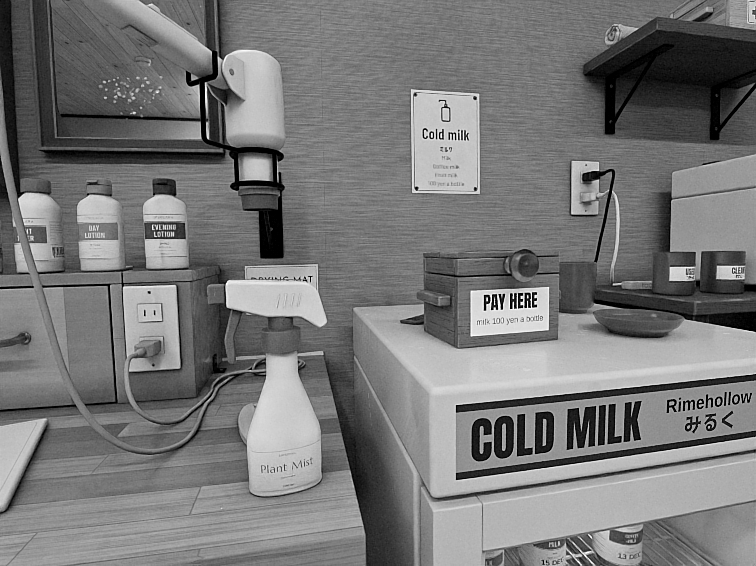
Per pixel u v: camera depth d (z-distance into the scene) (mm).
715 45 741
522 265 406
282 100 525
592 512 336
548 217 878
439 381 324
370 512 615
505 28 834
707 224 801
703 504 359
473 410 313
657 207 930
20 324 519
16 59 672
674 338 456
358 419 721
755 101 967
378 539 552
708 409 357
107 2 349
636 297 728
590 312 649
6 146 294
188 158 734
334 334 805
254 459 332
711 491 360
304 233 782
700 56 785
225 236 755
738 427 365
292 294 336
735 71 853
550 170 873
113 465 387
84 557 267
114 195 714
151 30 383
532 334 451
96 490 345
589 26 870
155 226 566
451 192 832
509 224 862
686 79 896
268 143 510
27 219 530
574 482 341
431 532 314
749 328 978
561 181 879
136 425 478
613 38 793
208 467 382
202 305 621
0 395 519
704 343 429
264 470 331
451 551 313
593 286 630
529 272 408
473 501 319
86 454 408
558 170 876
